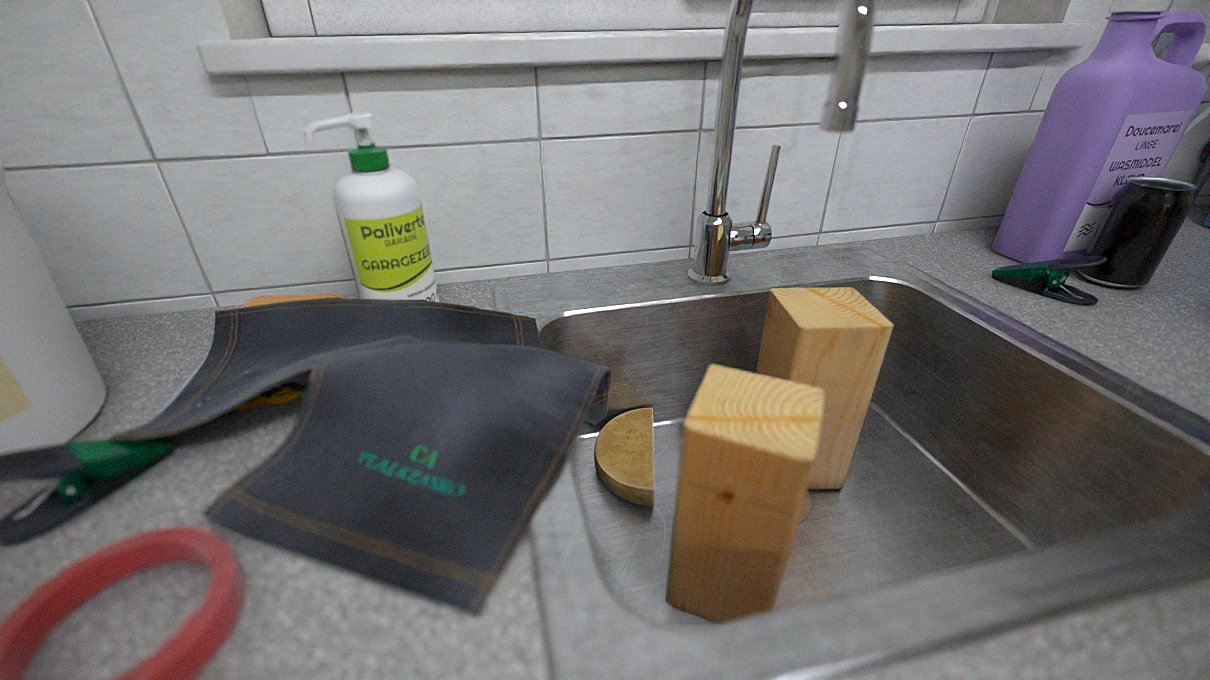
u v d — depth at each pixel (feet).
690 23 2.344
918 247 2.461
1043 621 0.926
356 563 1.039
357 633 0.929
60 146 1.738
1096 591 0.962
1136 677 0.849
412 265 1.717
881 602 0.956
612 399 2.156
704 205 2.352
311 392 1.282
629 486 1.839
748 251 2.523
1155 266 1.982
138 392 1.561
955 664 0.870
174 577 1.030
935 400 2.038
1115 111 1.906
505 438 1.294
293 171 1.926
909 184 2.534
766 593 1.358
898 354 2.200
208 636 0.883
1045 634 0.910
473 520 1.124
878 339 1.600
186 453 1.332
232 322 1.756
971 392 1.888
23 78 1.633
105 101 1.705
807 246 2.492
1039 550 1.045
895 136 2.391
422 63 1.790
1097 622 0.926
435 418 1.335
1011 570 1.007
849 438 1.800
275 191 1.946
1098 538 1.066
